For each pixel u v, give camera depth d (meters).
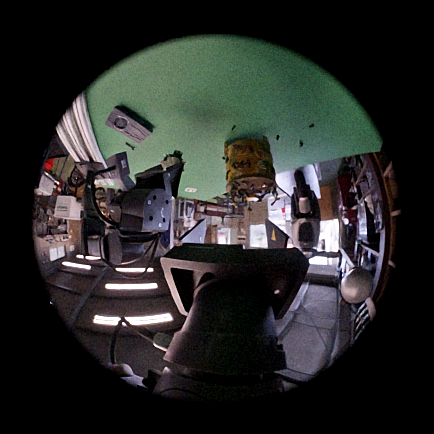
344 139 0.141
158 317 1.040
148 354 0.494
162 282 2.736
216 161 0.460
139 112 0.161
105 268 2.115
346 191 1.107
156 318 1.032
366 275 0.173
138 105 0.137
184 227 5.723
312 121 0.157
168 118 0.212
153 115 0.188
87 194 0.251
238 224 4.895
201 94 0.149
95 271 1.998
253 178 0.256
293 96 0.110
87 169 0.252
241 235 4.705
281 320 1.199
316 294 1.558
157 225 0.146
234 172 0.287
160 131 0.256
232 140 0.323
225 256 0.067
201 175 0.598
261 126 0.243
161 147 0.336
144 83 0.081
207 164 0.485
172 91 0.128
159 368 0.338
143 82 0.077
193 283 0.085
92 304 0.794
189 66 0.069
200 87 0.129
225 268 0.060
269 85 0.104
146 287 1.802
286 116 0.180
